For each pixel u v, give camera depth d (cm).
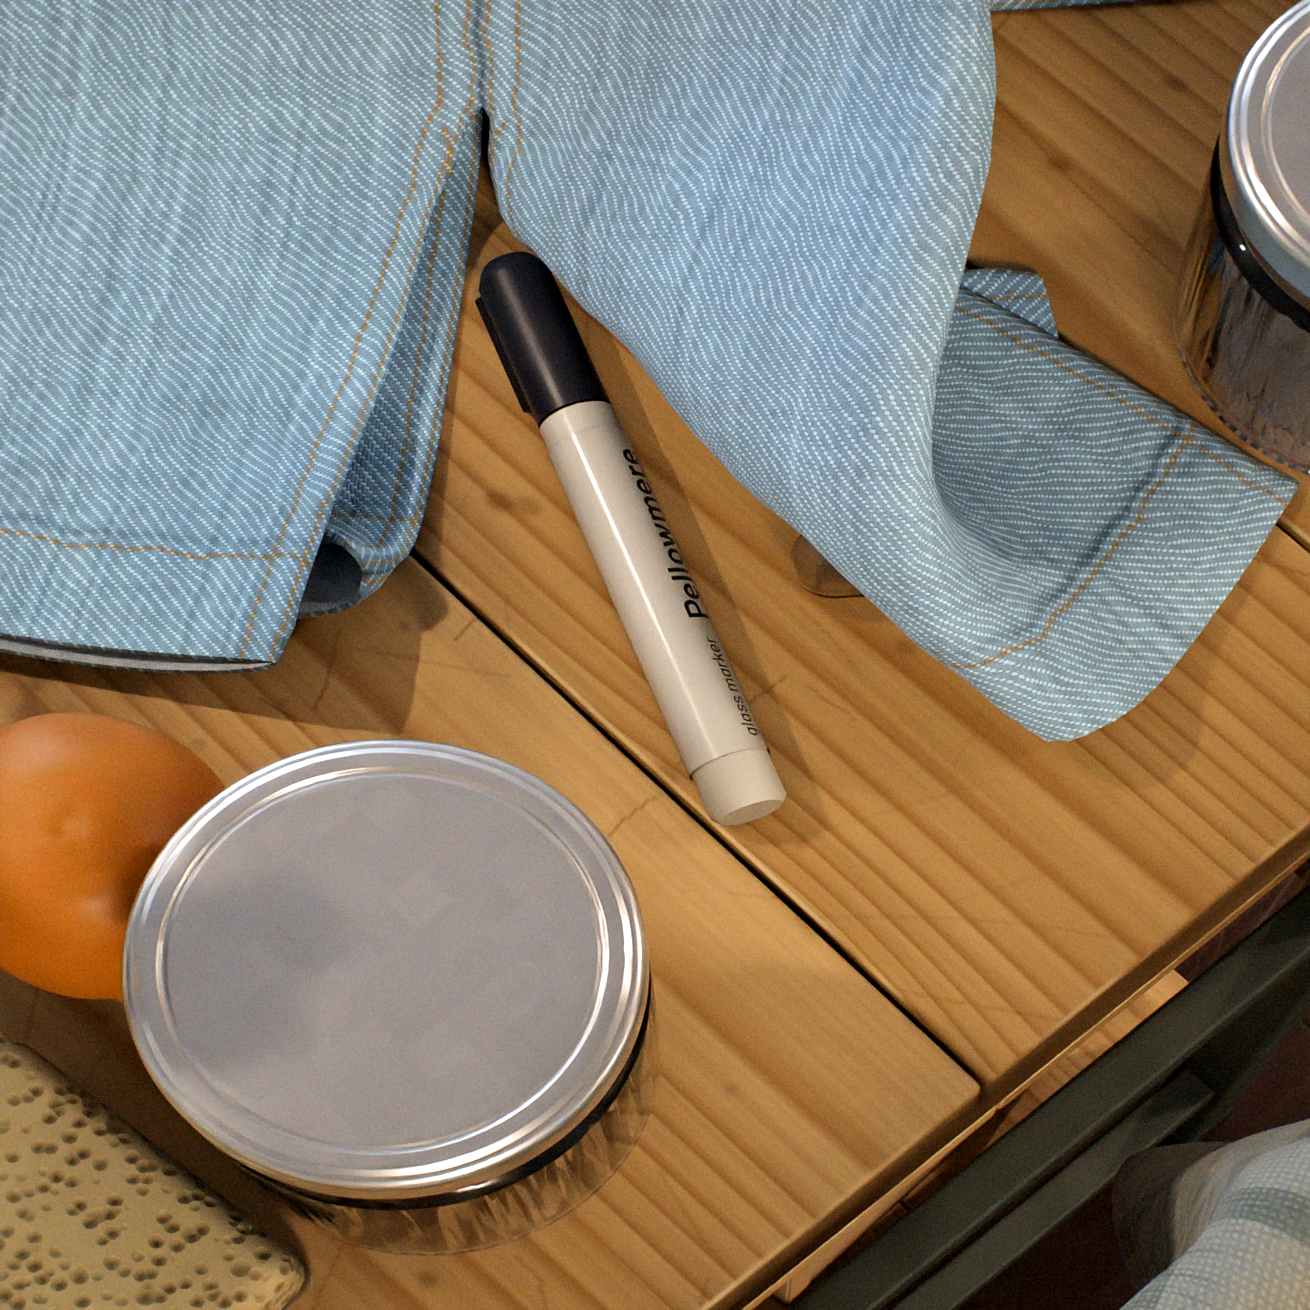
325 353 55.8
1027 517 53.6
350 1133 43.6
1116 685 52.2
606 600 54.8
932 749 53.6
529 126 56.1
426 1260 50.5
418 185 56.8
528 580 55.0
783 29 52.1
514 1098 43.7
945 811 53.1
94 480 55.1
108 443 55.4
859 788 53.3
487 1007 44.2
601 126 55.0
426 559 55.3
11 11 57.8
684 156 53.5
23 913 48.2
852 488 50.4
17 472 55.2
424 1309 50.2
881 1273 90.9
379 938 44.7
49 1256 48.1
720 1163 51.0
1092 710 51.8
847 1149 51.0
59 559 54.2
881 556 50.5
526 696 54.2
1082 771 53.3
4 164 57.8
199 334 56.4
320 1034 44.1
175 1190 48.5
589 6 54.7
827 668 54.2
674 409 54.1
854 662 54.2
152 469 55.1
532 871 44.9
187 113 57.6
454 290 57.0
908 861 52.8
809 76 51.8
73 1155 48.7
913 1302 120.4
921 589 50.5
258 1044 44.1
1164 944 52.4
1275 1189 47.1
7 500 54.9
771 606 54.7
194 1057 44.1
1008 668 51.2
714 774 52.2
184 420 55.5
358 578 54.3
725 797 52.1
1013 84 58.5
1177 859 52.7
